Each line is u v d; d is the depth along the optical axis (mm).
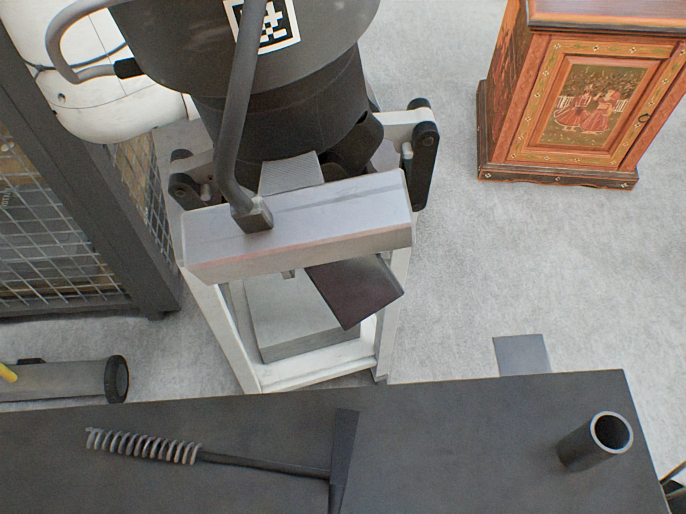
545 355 693
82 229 1220
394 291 360
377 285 360
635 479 621
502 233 1762
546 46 1420
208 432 650
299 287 1326
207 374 1562
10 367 1480
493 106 1804
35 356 1593
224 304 942
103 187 1103
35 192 1531
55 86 597
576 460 597
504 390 669
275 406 663
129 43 209
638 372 1550
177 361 1580
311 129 240
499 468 628
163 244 1648
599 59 1448
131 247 1294
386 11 2249
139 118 644
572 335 1602
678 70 1444
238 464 622
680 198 1815
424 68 2100
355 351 1357
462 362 1569
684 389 1527
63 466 635
